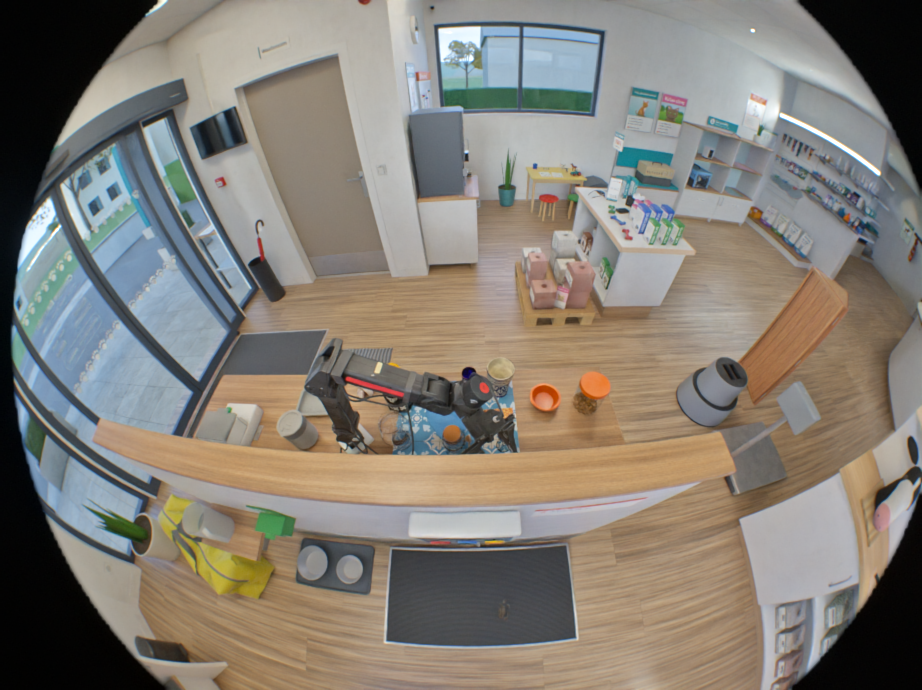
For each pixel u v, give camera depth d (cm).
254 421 88.3
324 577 124.4
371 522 70.4
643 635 100.0
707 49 234.9
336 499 41.5
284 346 237.3
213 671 65.8
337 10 121.3
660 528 136.4
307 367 220.9
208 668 62.6
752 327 236.7
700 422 174.0
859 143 150.6
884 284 319.5
